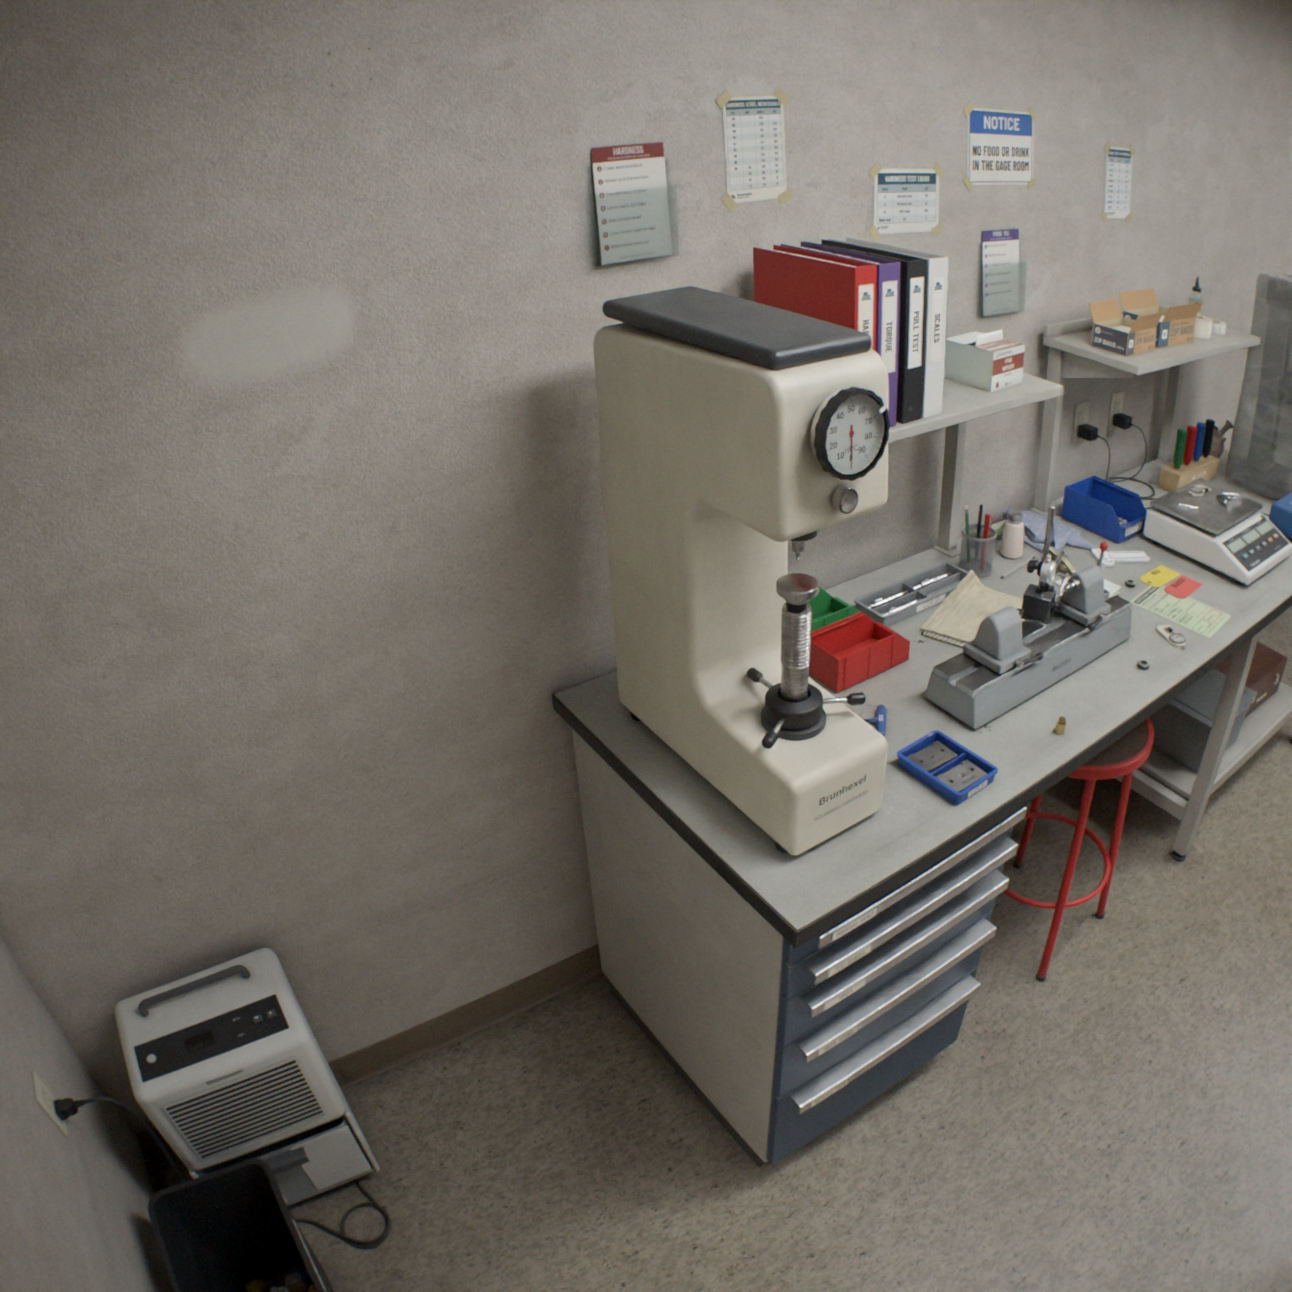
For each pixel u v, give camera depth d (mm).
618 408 1463
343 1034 1971
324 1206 1746
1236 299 2826
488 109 1370
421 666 1723
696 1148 1887
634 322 1367
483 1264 1646
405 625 1673
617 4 1393
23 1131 1093
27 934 1461
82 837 1467
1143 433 2756
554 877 2119
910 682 1838
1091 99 2067
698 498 1354
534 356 1599
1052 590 1738
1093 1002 2111
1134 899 2384
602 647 1931
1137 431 2730
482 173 1413
